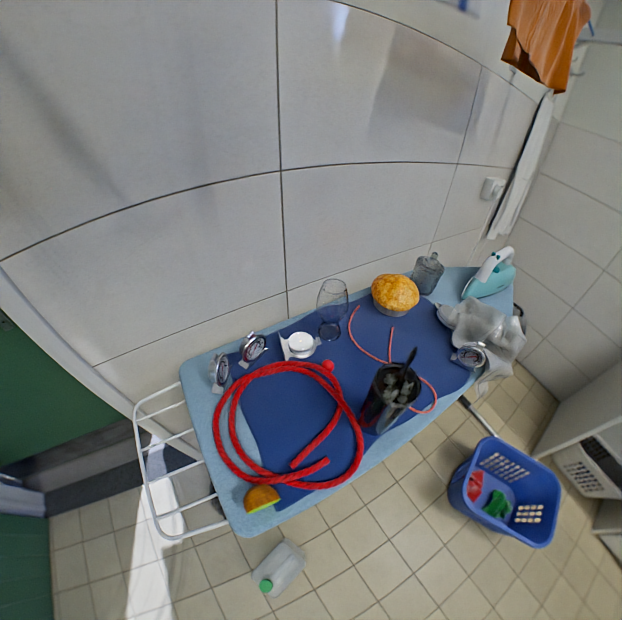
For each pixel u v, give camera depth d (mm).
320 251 595
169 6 162
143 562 707
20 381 574
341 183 490
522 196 965
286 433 406
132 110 230
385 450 385
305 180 446
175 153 301
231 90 276
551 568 617
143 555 729
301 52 274
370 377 487
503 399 1314
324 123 380
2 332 462
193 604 620
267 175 403
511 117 588
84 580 586
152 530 816
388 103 400
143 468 355
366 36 286
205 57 228
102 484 919
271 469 360
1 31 92
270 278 571
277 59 271
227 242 453
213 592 669
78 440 904
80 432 883
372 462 372
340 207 534
